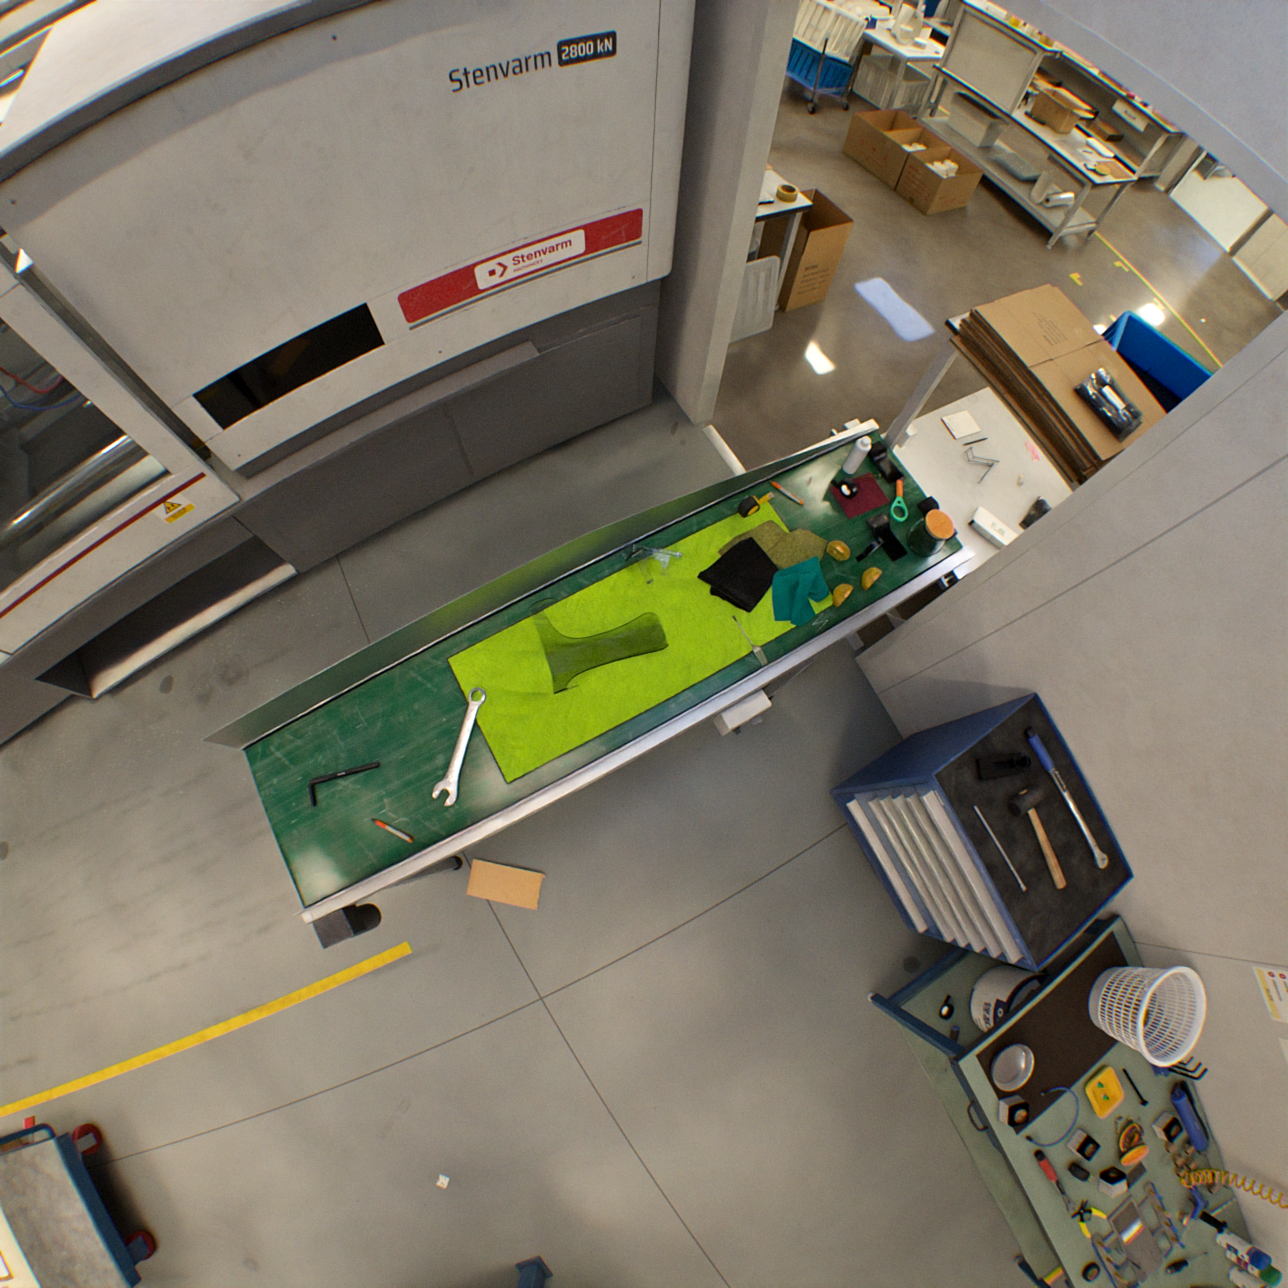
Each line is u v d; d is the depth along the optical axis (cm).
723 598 170.6
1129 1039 118.4
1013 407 131.3
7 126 73.8
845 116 404.9
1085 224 350.2
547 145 132.9
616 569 175.4
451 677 165.5
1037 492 199.8
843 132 394.4
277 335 144.1
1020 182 359.4
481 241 153.0
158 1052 197.8
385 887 151.8
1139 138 405.0
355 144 108.1
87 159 75.5
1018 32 262.3
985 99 320.9
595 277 187.9
